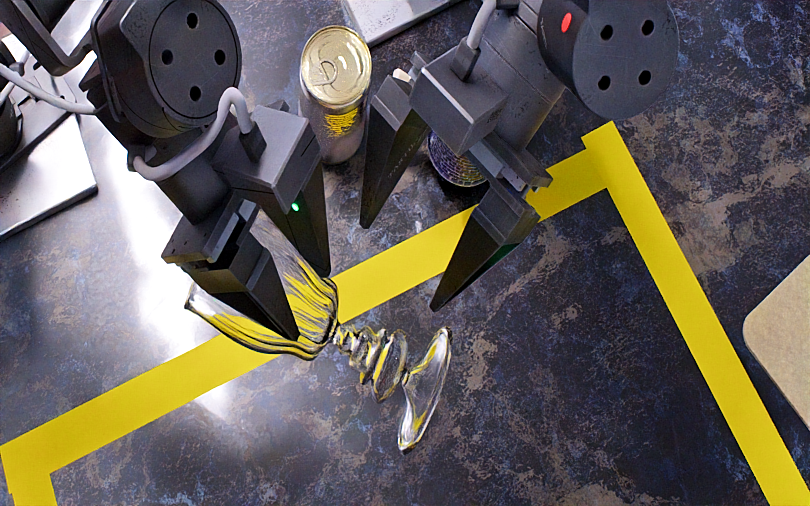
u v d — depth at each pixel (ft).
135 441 3.116
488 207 1.959
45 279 3.327
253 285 1.959
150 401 3.157
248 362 3.181
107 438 3.124
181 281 3.293
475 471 3.016
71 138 3.454
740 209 3.256
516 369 3.118
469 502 2.986
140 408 3.151
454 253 2.057
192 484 3.057
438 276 3.242
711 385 3.060
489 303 3.199
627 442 3.018
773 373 3.051
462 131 1.782
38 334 3.260
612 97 1.718
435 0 3.556
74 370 3.209
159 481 3.067
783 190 3.270
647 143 3.360
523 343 3.146
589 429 3.039
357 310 3.218
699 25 3.506
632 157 3.345
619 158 3.346
